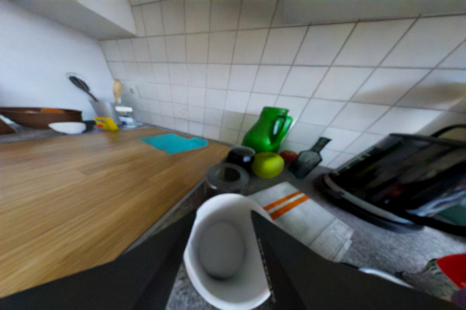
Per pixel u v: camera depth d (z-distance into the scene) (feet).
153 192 0.652
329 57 0.920
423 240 0.612
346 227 0.620
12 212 0.460
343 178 0.792
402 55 0.788
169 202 0.603
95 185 0.643
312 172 1.207
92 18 1.198
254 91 1.260
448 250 0.577
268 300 0.344
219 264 0.394
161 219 0.515
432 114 0.874
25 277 0.314
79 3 1.006
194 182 0.780
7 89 1.275
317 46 0.914
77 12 1.134
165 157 1.053
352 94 0.982
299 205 0.717
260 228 0.178
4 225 0.417
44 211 0.480
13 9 1.149
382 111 0.967
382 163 0.633
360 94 0.964
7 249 0.360
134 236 0.439
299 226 0.579
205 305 0.320
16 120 1.186
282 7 0.877
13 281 0.306
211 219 0.482
